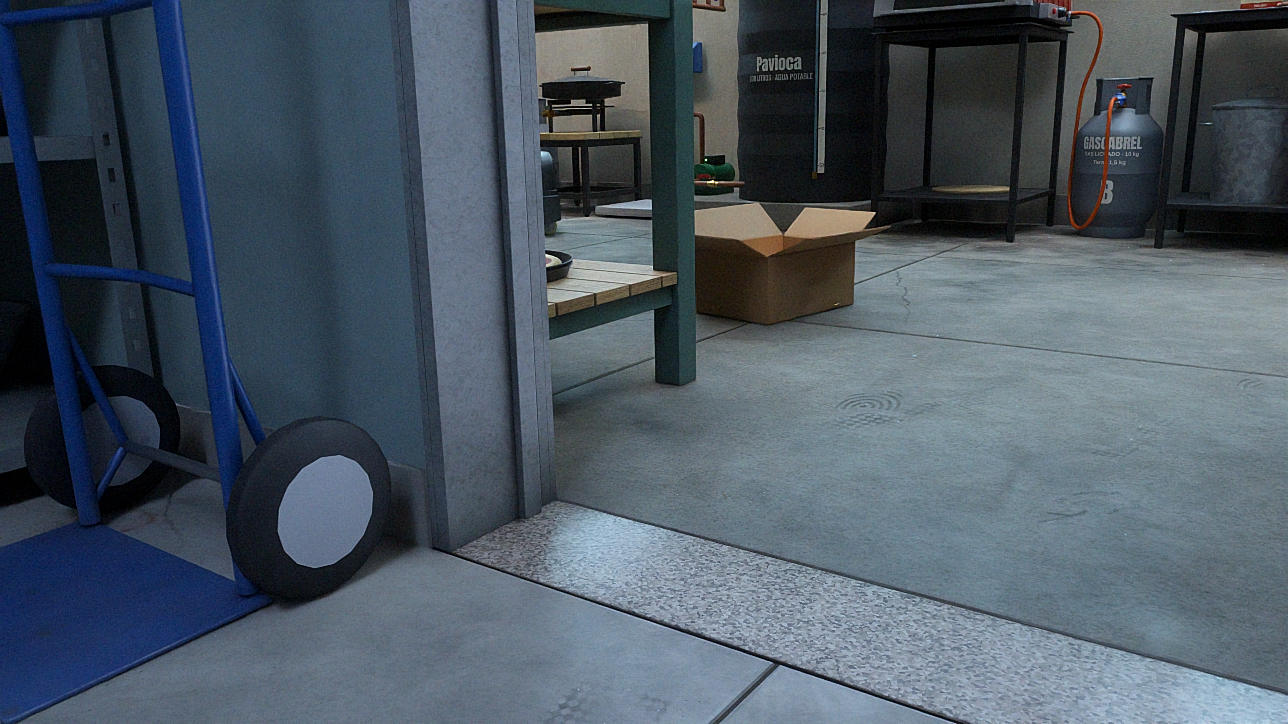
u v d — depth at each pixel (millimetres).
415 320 1152
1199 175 3967
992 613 1034
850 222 2690
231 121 1278
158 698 911
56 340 1216
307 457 1045
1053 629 1000
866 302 2689
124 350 1570
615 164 5622
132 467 1351
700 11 5106
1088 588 1079
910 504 1318
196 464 1211
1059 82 4115
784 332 2350
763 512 1302
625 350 2208
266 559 1021
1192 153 3894
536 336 1285
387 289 1169
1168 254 3410
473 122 1148
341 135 1159
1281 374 1898
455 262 1152
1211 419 1640
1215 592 1064
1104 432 1587
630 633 1006
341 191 1180
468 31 1125
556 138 5081
